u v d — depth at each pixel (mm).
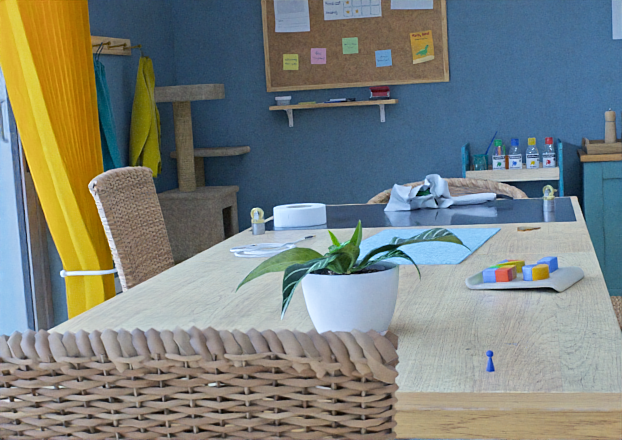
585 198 4574
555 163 4708
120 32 4630
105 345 908
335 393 892
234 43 5244
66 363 915
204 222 4848
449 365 1481
